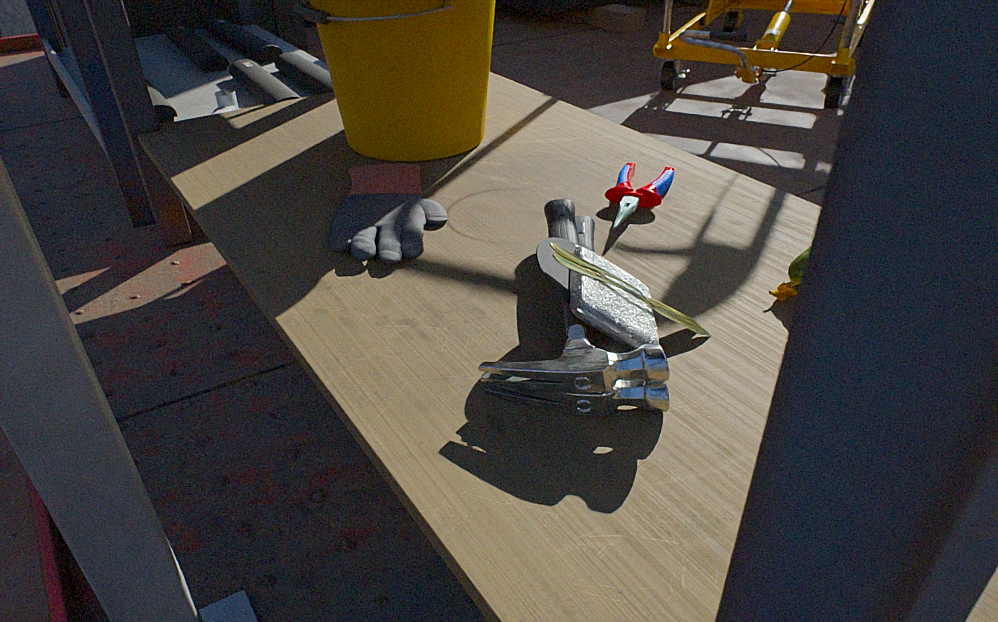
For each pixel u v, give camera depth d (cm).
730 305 73.6
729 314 72.3
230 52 195.8
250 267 82.4
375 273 80.6
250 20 222.0
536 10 250.8
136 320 112.1
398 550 75.5
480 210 93.0
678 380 64.0
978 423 13.6
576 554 49.2
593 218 90.3
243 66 170.3
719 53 183.3
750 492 19.7
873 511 16.3
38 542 77.5
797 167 154.2
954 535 15.4
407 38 94.6
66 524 46.6
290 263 82.9
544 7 248.7
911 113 12.7
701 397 62.1
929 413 14.4
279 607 70.3
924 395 14.3
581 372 57.5
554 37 251.3
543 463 56.2
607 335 64.1
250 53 187.8
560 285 66.4
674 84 198.3
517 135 114.8
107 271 124.9
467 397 62.8
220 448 88.6
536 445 57.8
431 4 92.6
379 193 95.5
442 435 59.0
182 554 75.7
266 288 78.5
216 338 107.7
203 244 132.2
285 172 104.8
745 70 179.7
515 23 269.9
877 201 13.8
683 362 66.1
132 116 117.7
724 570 47.9
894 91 12.8
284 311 74.7
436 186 99.4
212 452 88.1
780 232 86.1
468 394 63.2
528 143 111.8
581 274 66.3
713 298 74.7
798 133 170.4
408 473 55.7
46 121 191.0
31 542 89.4
